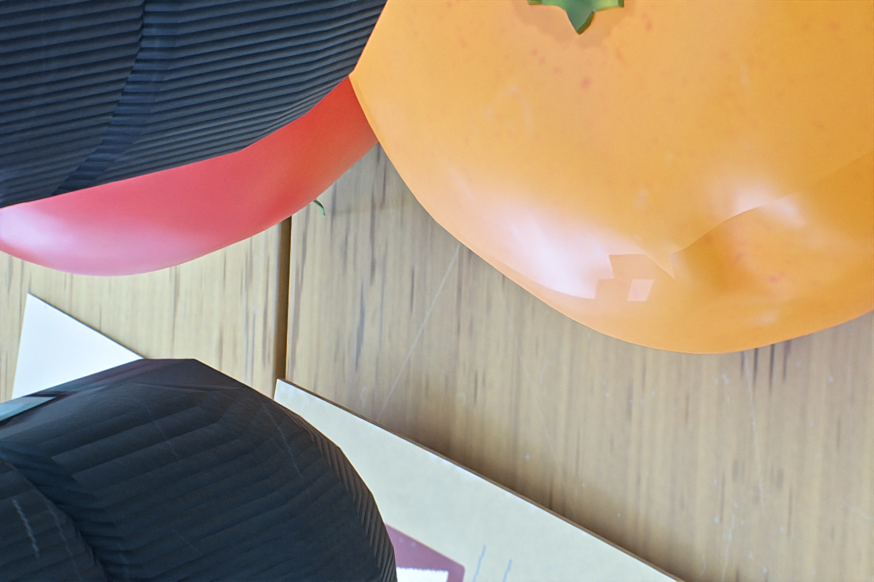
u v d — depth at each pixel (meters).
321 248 0.264
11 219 0.213
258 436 0.090
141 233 0.214
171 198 0.210
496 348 0.242
